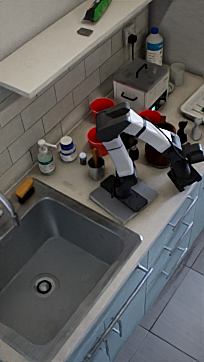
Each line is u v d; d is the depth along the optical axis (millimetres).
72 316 1384
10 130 1591
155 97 1897
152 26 2122
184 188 1700
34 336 1600
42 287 1727
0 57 1393
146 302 2062
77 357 1487
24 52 1426
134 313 1946
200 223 2348
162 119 1714
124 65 2103
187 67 2170
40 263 1802
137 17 2003
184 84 2119
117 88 1895
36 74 1341
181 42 2085
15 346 1328
